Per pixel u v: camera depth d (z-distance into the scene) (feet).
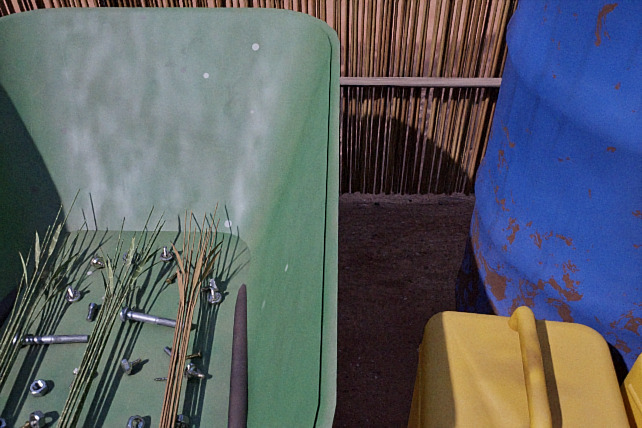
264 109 3.216
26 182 3.143
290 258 2.375
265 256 2.883
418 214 4.862
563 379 2.364
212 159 3.214
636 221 2.504
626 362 3.000
